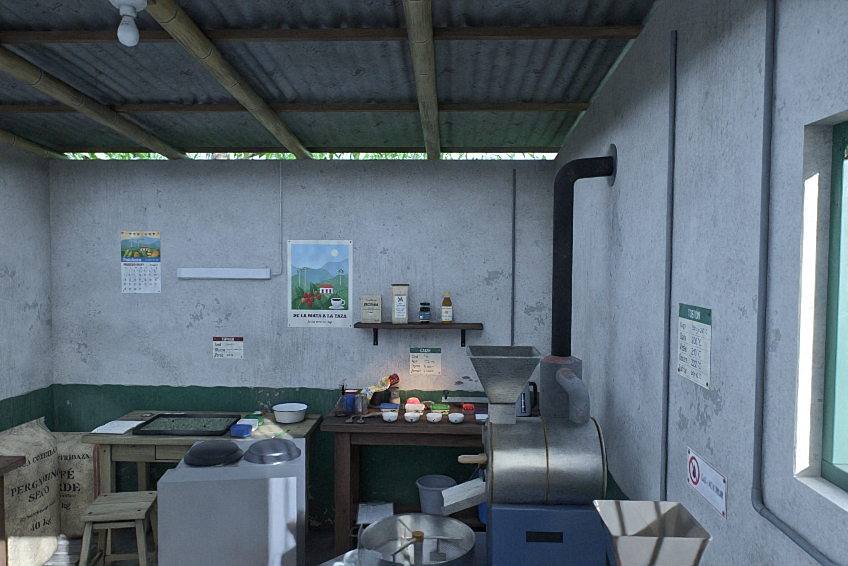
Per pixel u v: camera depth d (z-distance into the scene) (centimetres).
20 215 380.0
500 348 230.2
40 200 398.3
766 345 127.4
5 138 364.3
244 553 249.0
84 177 405.9
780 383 121.9
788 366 119.1
